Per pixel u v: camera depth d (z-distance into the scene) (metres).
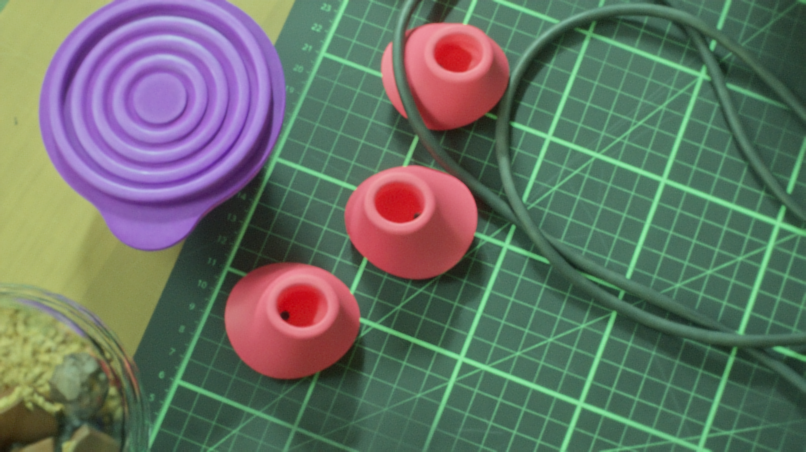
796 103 0.690
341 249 0.675
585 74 0.698
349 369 0.662
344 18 0.704
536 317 0.669
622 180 0.685
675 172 0.687
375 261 0.666
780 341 0.657
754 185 0.686
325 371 0.661
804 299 0.672
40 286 0.672
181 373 0.660
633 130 0.692
